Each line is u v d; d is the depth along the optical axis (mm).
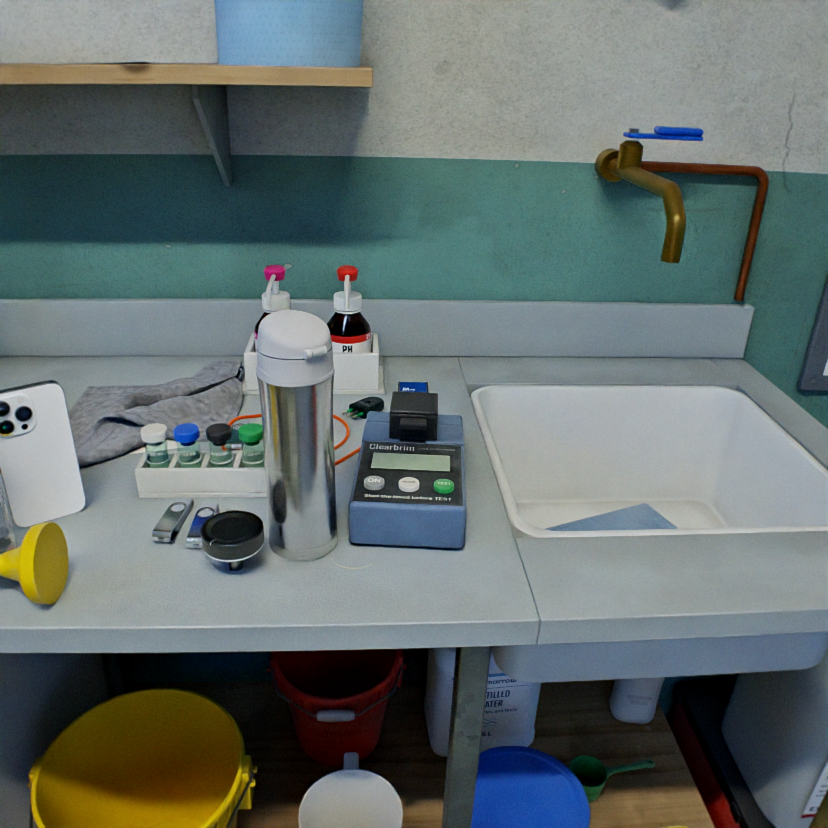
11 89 958
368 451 773
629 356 1181
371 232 1082
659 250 1123
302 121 1005
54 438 700
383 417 846
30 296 1088
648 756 1287
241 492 779
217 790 1100
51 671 1118
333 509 689
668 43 989
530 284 1134
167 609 621
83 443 856
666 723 1354
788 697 1182
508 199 1073
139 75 769
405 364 1127
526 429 1096
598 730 1338
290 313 626
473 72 991
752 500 1032
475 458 872
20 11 917
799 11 978
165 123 994
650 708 1332
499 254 1109
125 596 633
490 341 1153
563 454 1120
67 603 622
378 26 958
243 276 1098
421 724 1341
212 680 1463
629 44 987
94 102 974
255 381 1006
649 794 1217
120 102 977
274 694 1393
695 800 1207
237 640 613
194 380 1002
